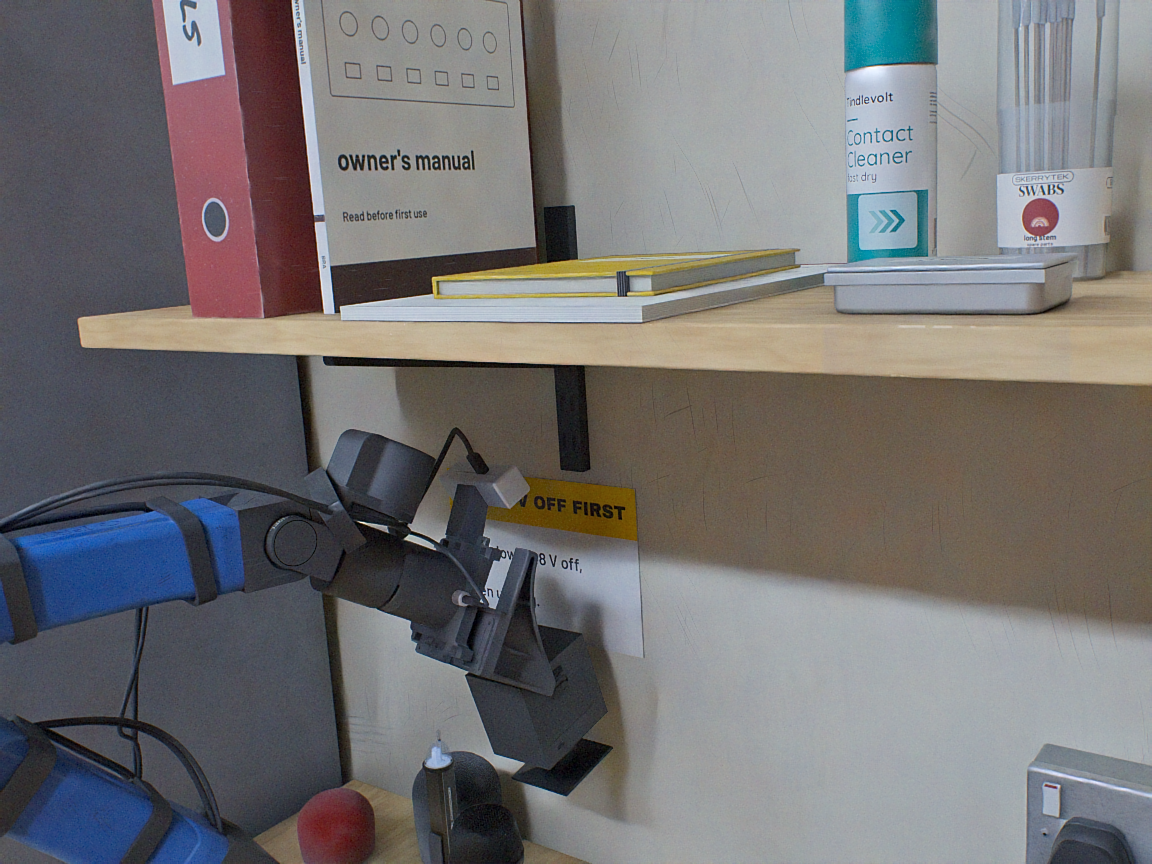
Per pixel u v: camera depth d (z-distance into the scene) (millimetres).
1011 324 436
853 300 506
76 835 697
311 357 1132
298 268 725
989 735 785
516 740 910
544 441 973
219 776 1073
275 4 697
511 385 983
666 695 947
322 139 692
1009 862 794
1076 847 691
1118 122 665
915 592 797
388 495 814
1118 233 677
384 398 1081
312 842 1010
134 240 965
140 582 706
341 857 1012
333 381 1119
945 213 735
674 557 915
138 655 771
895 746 830
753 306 581
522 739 903
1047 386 718
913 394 771
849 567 824
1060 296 483
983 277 469
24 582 657
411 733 1151
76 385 931
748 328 500
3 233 875
